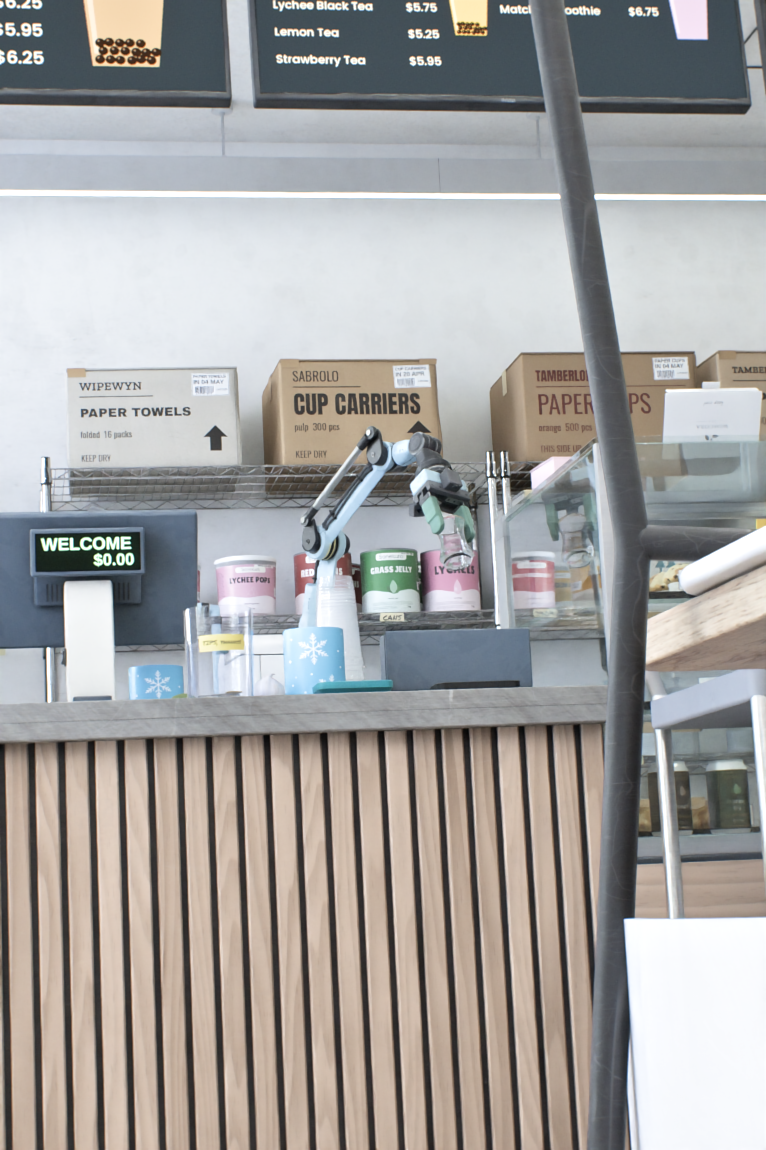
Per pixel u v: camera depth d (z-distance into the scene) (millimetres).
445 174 5970
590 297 1137
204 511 6055
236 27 5446
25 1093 3012
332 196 5953
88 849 3081
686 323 6379
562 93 1161
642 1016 1013
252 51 3999
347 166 5929
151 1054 3048
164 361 6107
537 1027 3155
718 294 6410
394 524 6136
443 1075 3108
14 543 3573
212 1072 3057
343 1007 3101
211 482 5809
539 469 3878
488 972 3143
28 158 5788
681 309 6383
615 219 6397
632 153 6440
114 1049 3041
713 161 6105
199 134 6173
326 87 3996
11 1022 3027
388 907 3149
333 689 3182
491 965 3145
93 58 3940
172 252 6164
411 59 4040
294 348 6175
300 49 4010
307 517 4163
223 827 3116
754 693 2675
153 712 3090
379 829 3152
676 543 1111
